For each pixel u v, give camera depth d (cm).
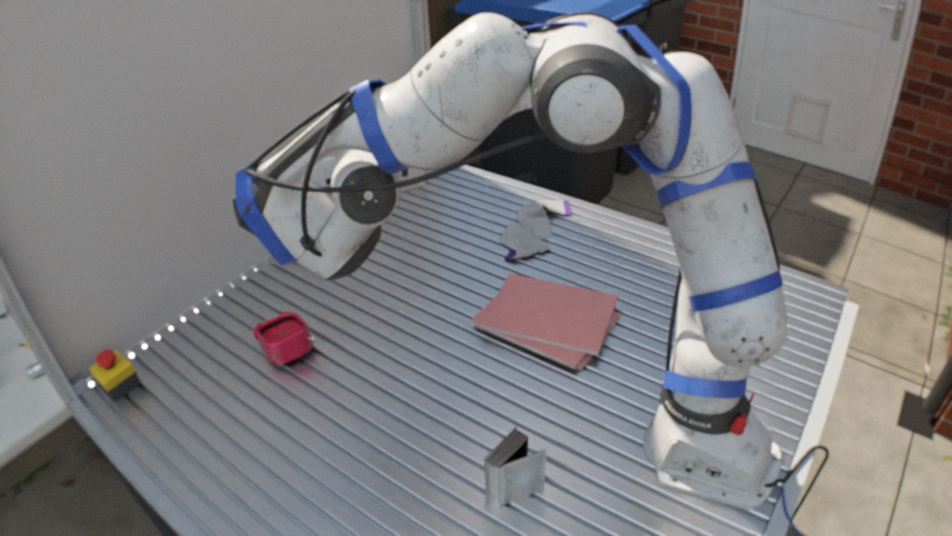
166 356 117.1
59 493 180.7
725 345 67.4
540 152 284.0
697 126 60.3
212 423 103.9
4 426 111.8
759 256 66.9
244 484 93.0
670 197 65.7
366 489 93.0
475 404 106.0
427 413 104.9
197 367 115.9
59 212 97.6
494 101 62.4
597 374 111.4
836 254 274.9
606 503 88.9
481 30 59.8
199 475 94.2
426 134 64.5
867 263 268.2
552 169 285.5
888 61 289.1
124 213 109.1
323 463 97.9
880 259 270.3
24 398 118.7
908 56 280.6
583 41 56.8
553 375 110.6
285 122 135.1
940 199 303.9
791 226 295.2
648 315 122.4
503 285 127.5
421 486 92.7
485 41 59.5
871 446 186.9
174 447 98.7
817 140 336.4
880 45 288.2
